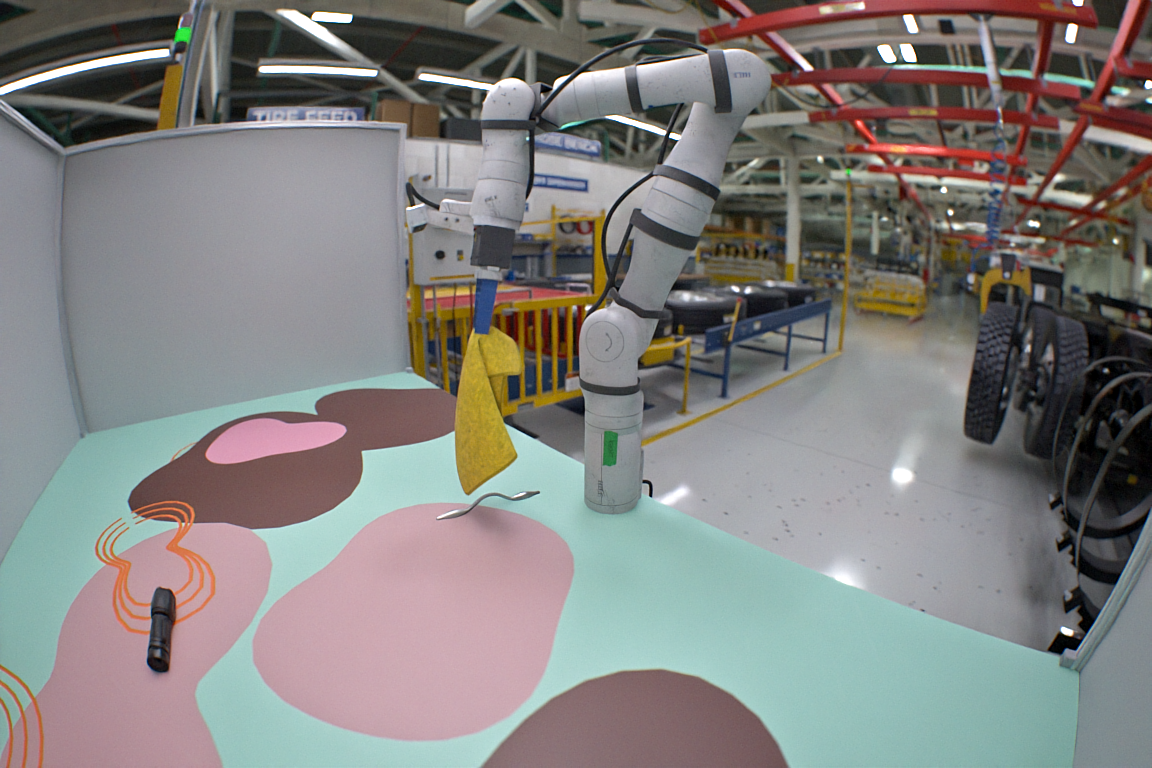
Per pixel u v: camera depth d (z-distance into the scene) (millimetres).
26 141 369
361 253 1394
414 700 354
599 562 602
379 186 1380
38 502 444
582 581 562
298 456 877
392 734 307
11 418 398
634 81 518
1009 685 250
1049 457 1909
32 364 522
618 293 697
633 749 311
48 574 303
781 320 4708
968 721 236
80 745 115
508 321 3541
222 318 1115
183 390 1054
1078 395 1587
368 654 404
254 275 1163
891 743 253
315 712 309
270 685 324
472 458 640
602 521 705
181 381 1046
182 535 531
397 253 1480
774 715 328
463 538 649
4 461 343
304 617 439
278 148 1115
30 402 496
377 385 1415
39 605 239
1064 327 1769
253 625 402
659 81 512
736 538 643
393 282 1493
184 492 657
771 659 404
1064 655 230
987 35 1706
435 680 384
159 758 172
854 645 397
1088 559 703
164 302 970
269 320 1225
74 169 638
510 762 295
